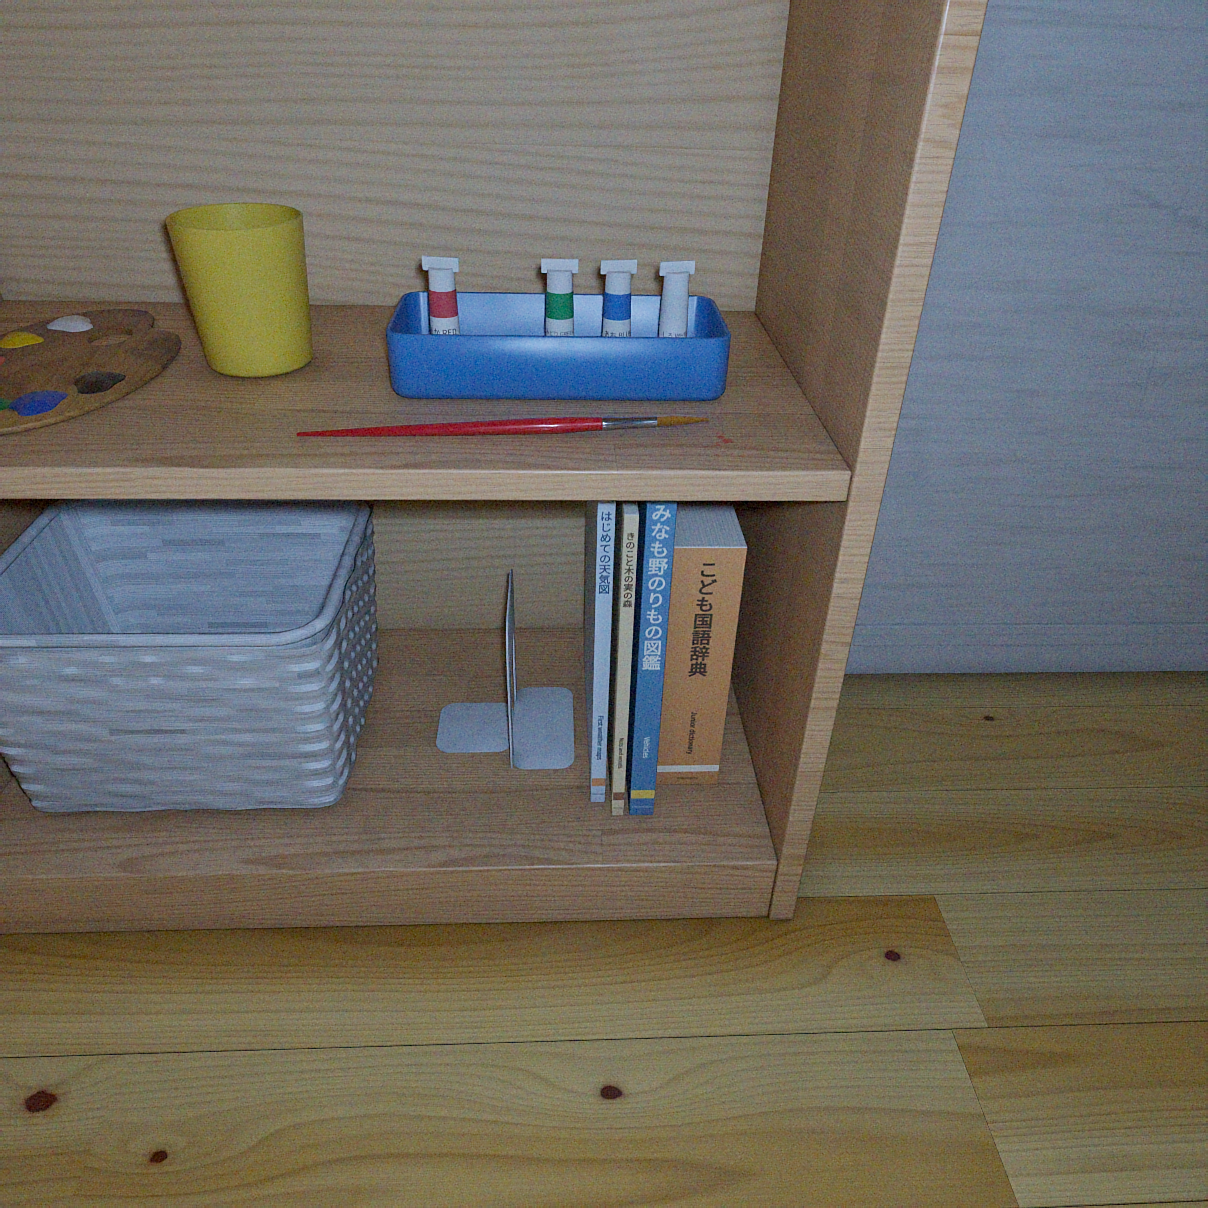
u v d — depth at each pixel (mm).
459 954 654
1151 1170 546
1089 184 694
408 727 760
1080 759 840
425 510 808
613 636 653
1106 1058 603
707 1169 540
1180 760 843
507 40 618
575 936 669
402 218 676
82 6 596
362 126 642
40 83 618
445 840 662
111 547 757
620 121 648
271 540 762
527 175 664
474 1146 547
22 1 593
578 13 611
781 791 645
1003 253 719
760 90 641
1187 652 942
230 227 580
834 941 672
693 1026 614
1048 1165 547
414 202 670
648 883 659
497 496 485
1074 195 698
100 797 657
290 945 656
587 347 535
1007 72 650
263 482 474
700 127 652
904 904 701
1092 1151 554
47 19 599
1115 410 797
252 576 777
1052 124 670
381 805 688
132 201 661
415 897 655
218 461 475
